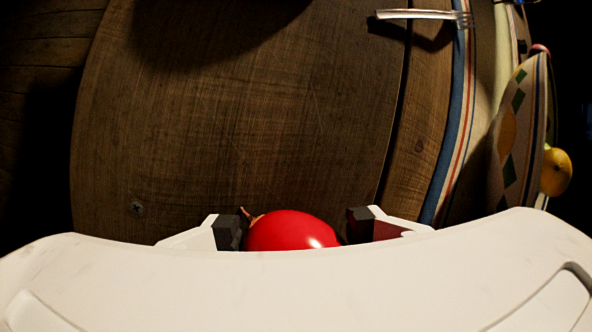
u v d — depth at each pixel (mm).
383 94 134
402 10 121
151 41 85
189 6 87
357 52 122
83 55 553
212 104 102
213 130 104
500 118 145
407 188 156
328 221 136
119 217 93
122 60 81
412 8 134
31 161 512
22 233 492
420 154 155
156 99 92
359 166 136
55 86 522
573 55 853
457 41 155
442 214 181
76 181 81
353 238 92
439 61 149
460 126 170
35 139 511
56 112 547
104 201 89
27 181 507
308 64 114
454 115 164
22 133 467
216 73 99
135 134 91
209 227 87
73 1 448
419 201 165
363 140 134
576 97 971
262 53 105
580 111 934
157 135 95
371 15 121
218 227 88
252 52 103
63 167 598
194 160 104
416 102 145
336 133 127
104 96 81
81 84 74
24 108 452
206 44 95
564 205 1155
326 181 130
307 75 115
